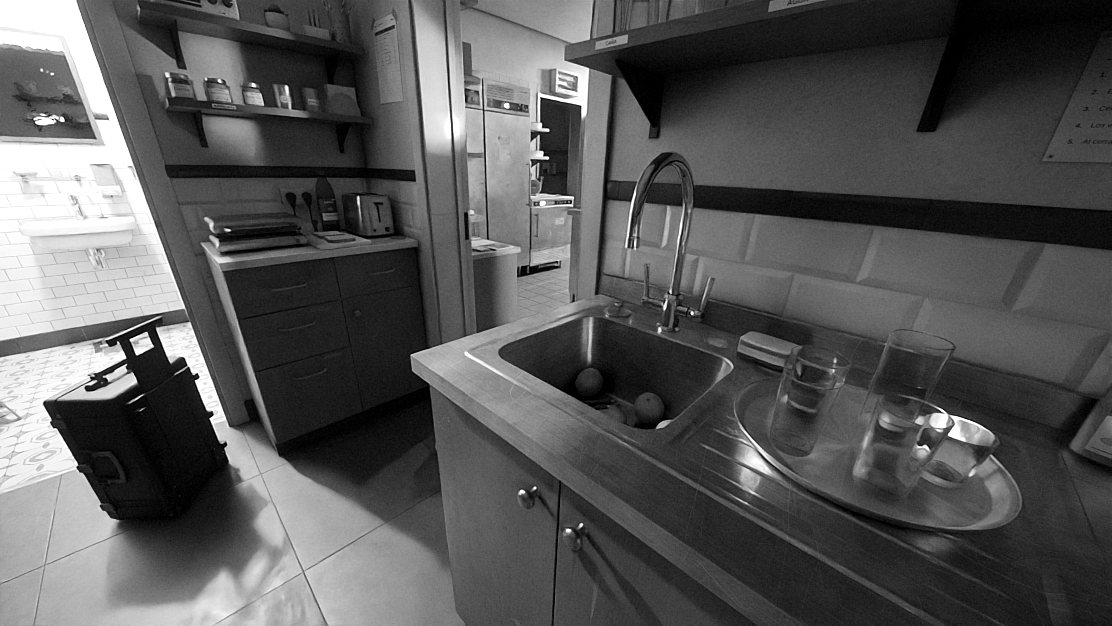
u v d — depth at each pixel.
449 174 1.666
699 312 0.794
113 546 1.290
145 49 1.354
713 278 0.760
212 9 1.316
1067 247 0.523
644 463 0.467
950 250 0.603
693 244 0.892
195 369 2.399
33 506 1.423
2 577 1.176
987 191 0.559
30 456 1.660
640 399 0.832
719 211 0.835
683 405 0.825
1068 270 0.525
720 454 0.491
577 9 3.924
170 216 1.523
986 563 0.359
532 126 4.716
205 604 1.133
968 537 0.385
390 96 1.643
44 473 1.573
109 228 2.380
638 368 0.887
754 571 0.343
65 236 2.272
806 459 0.482
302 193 1.785
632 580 0.480
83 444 1.233
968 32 0.525
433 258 1.755
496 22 4.195
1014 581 0.343
